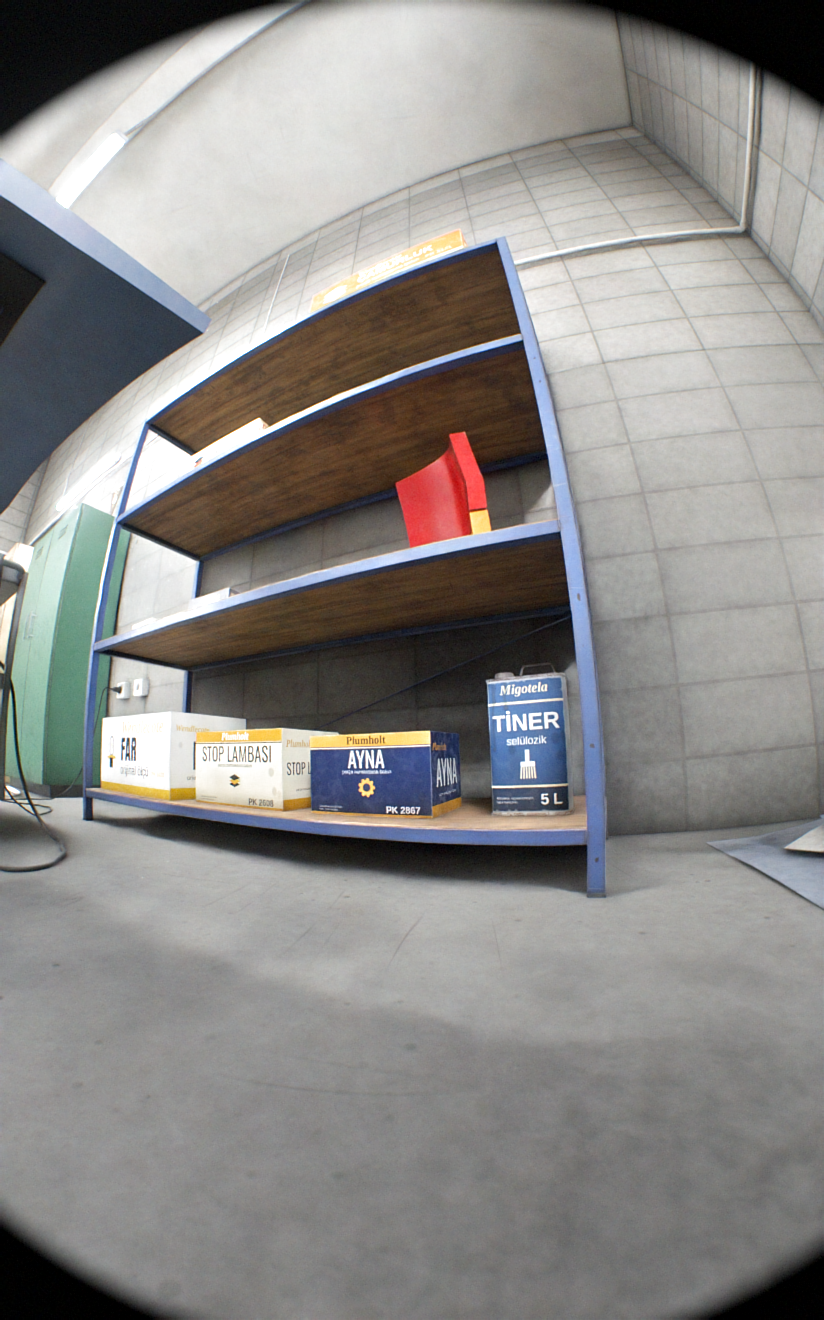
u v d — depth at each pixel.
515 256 1.527
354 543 1.573
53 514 3.258
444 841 0.743
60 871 0.652
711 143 0.889
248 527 1.675
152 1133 0.153
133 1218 0.090
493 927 0.549
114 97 0.888
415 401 1.066
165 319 0.385
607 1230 0.101
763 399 1.046
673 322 1.196
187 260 2.354
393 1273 0.088
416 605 1.172
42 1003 0.250
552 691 0.853
